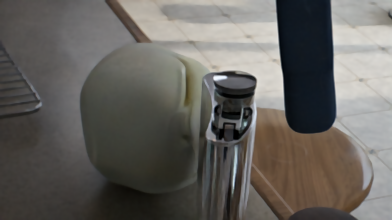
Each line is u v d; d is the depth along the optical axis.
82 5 0.962
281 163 1.273
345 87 3.020
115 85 0.596
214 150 0.488
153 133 0.585
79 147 0.689
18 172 0.648
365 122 2.798
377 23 3.615
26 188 0.630
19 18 0.910
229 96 0.516
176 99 0.593
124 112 0.588
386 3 3.850
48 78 0.792
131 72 0.599
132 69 0.601
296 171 1.255
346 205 1.190
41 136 0.699
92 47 0.864
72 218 0.603
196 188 0.591
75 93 0.772
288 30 0.317
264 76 3.032
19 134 0.698
